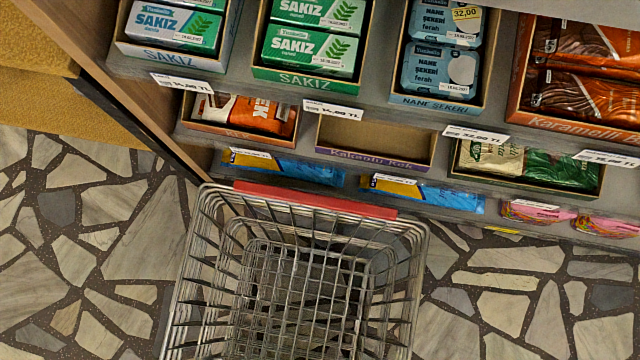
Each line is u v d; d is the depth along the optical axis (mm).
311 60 439
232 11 449
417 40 461
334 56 439
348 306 1044
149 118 600
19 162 1114
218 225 845
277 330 1035
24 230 1084
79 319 1047
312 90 464
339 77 452
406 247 1067
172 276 1061
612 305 1038
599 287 1045
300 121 674
